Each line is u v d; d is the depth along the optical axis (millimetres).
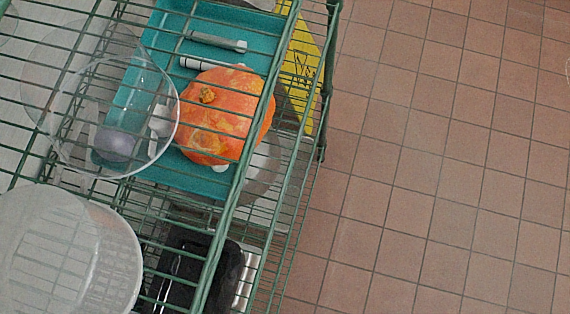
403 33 2157
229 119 818
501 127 2009
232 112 527
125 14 1132
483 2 2209
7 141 839
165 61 1001
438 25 2169
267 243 883
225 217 492
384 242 1861
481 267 1826
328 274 1825
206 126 823
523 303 1780
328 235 1872
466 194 1918
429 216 1892
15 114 843
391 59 2115
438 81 2079
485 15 2186
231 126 817
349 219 1892
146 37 992
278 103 2052
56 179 905
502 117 2023
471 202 1908
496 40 2144
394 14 2189
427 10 2195
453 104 2044
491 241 1857
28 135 894
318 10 2198
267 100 563
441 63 2107
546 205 1900
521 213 1891
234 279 819
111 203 496
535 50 2127
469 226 1877
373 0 2214
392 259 1840
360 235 1871
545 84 2072
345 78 2087
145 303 807
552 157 1964
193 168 926
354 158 1971
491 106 2040
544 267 1822
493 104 2043
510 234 1865
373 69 2099
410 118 2025
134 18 1180
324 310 1783
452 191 1923
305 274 1826
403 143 1990
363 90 2068
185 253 479
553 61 2109
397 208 1903
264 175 1291
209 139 820
